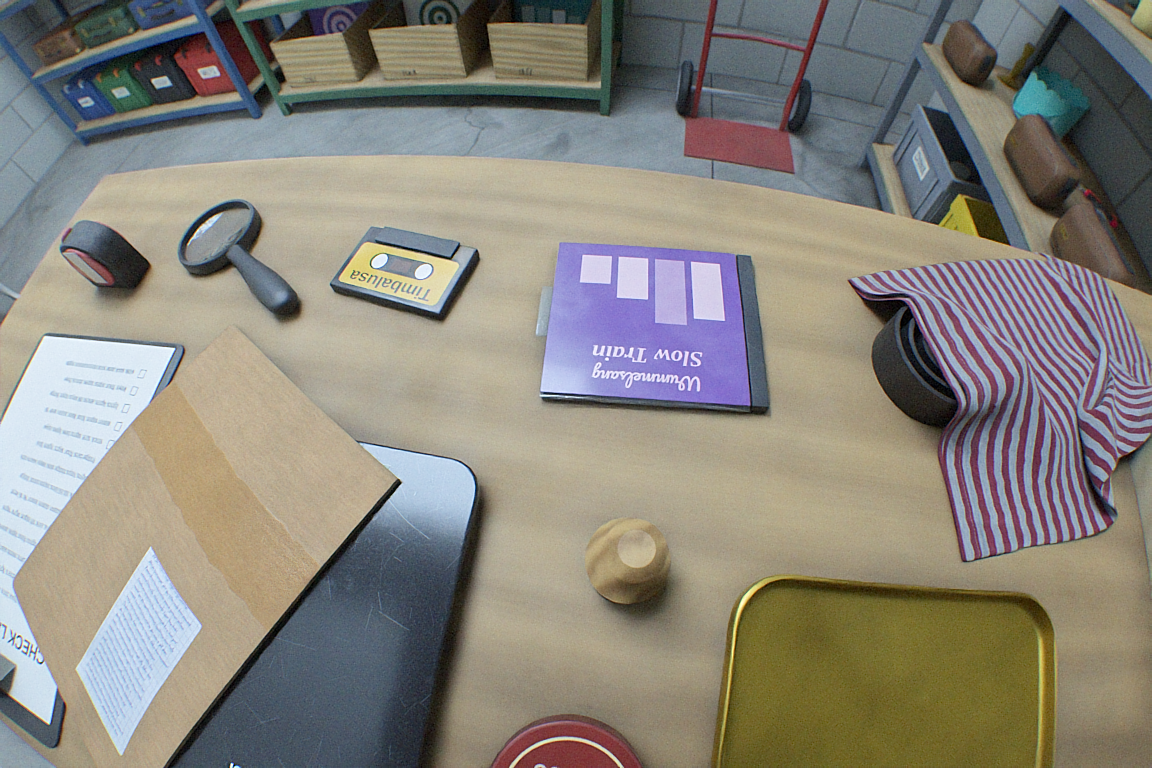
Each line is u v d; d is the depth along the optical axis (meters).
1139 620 0.212
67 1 1.488
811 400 0.291
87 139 1.959
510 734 0.219
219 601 0.225
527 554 0.258
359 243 0.348
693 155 1.555
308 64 1.603
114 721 0.198
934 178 1.146
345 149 1.662
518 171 0.388
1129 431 0.251
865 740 0.205
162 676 0.207
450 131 1.667
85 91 1.693
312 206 0.384
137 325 0.339
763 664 0.226
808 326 0.314
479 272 0.341
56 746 0.200
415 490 0.256
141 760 0.187
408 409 0.297
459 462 0.262
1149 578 0.222
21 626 0.228
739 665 0.226
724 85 1.772
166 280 0.359
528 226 0.359
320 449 0.261
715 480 0.272
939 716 0.205
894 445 0.276
